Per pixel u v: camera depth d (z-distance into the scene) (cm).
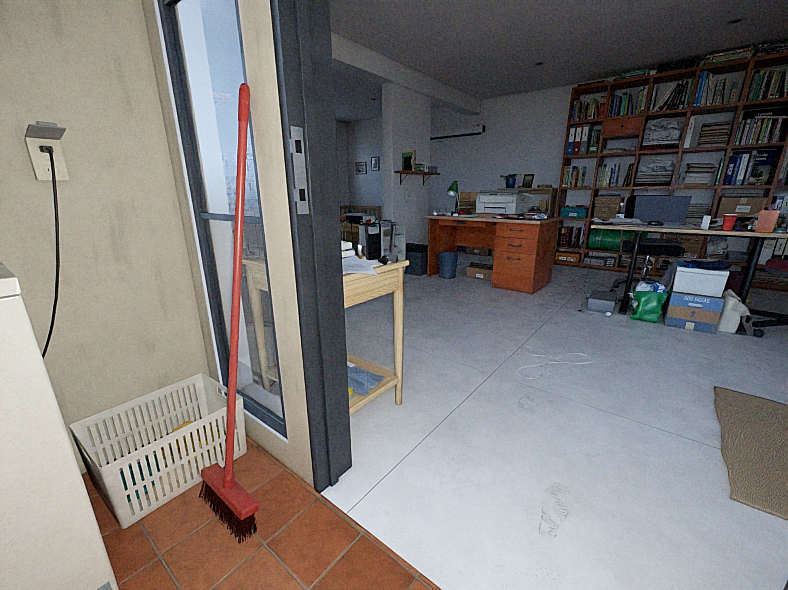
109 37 114.3
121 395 134.9
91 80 112.7
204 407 154.4
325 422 116.3
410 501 117.8
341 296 111.8
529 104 498.7
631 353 224.9
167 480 115.8
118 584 93.5
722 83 355.9
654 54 362.9
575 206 468.9
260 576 95.1
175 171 133.3
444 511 114.1
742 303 267.2
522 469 131.3
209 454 137.1
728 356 220.9
